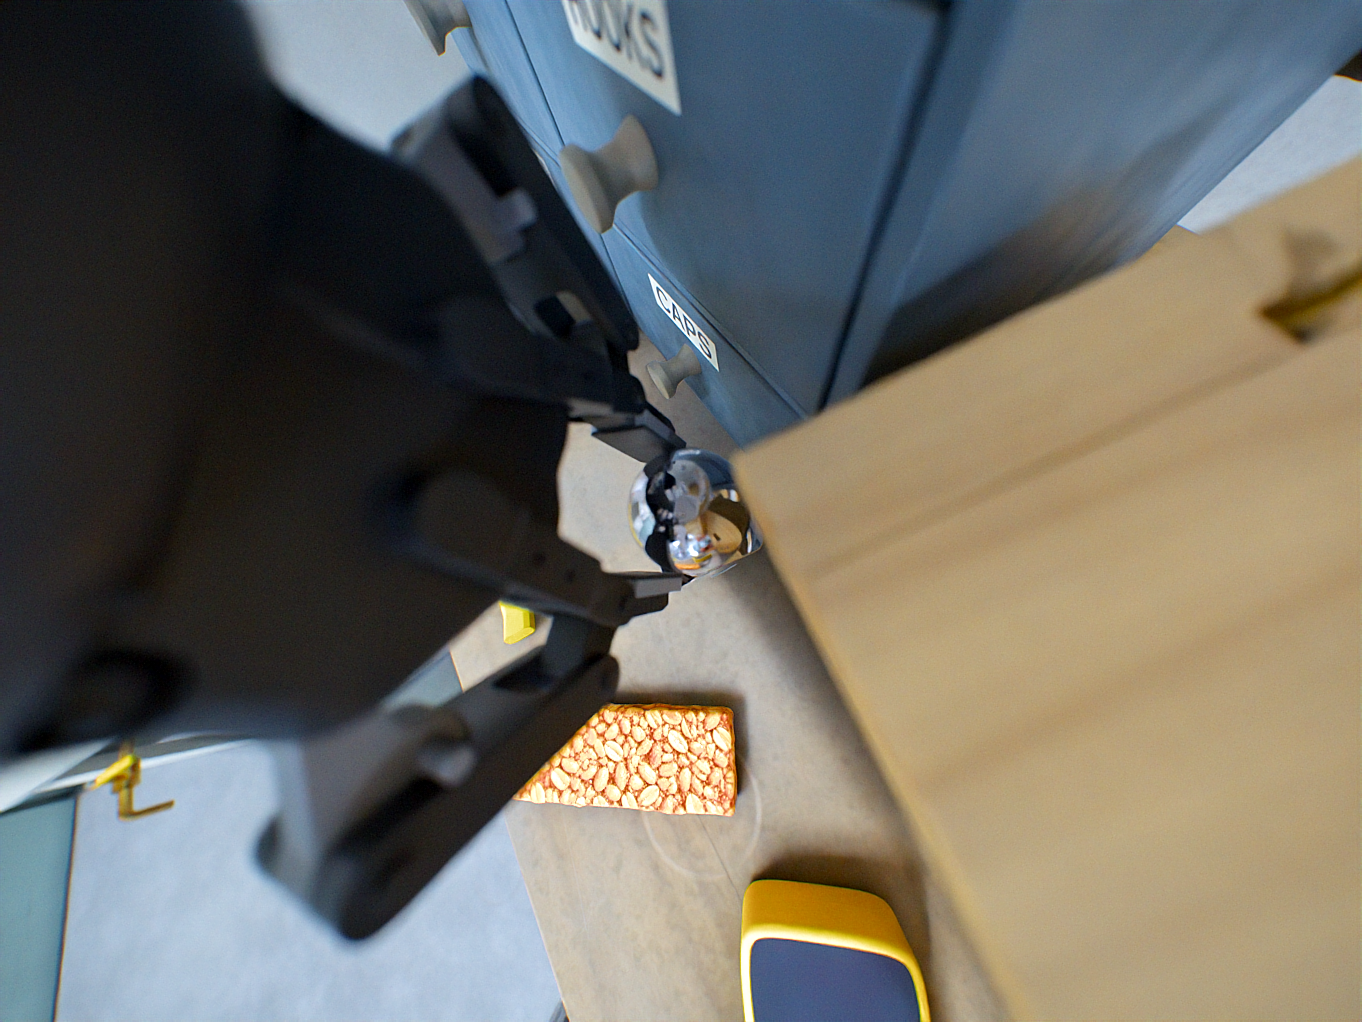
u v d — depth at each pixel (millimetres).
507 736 63
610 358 104
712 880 167
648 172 110
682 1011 155
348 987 909
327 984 920
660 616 209
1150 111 64
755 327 116
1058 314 53
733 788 164
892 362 90
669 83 82
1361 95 116
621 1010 159
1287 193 52
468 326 51
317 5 411
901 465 50
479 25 178
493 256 77
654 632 207
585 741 182
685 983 158
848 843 162
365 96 475
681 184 103
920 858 156
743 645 196
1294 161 132
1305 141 128
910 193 53
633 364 271
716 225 100
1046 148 55
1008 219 65
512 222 72
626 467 245
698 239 114
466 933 897
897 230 58
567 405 80
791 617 196
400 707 61
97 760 712
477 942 886
